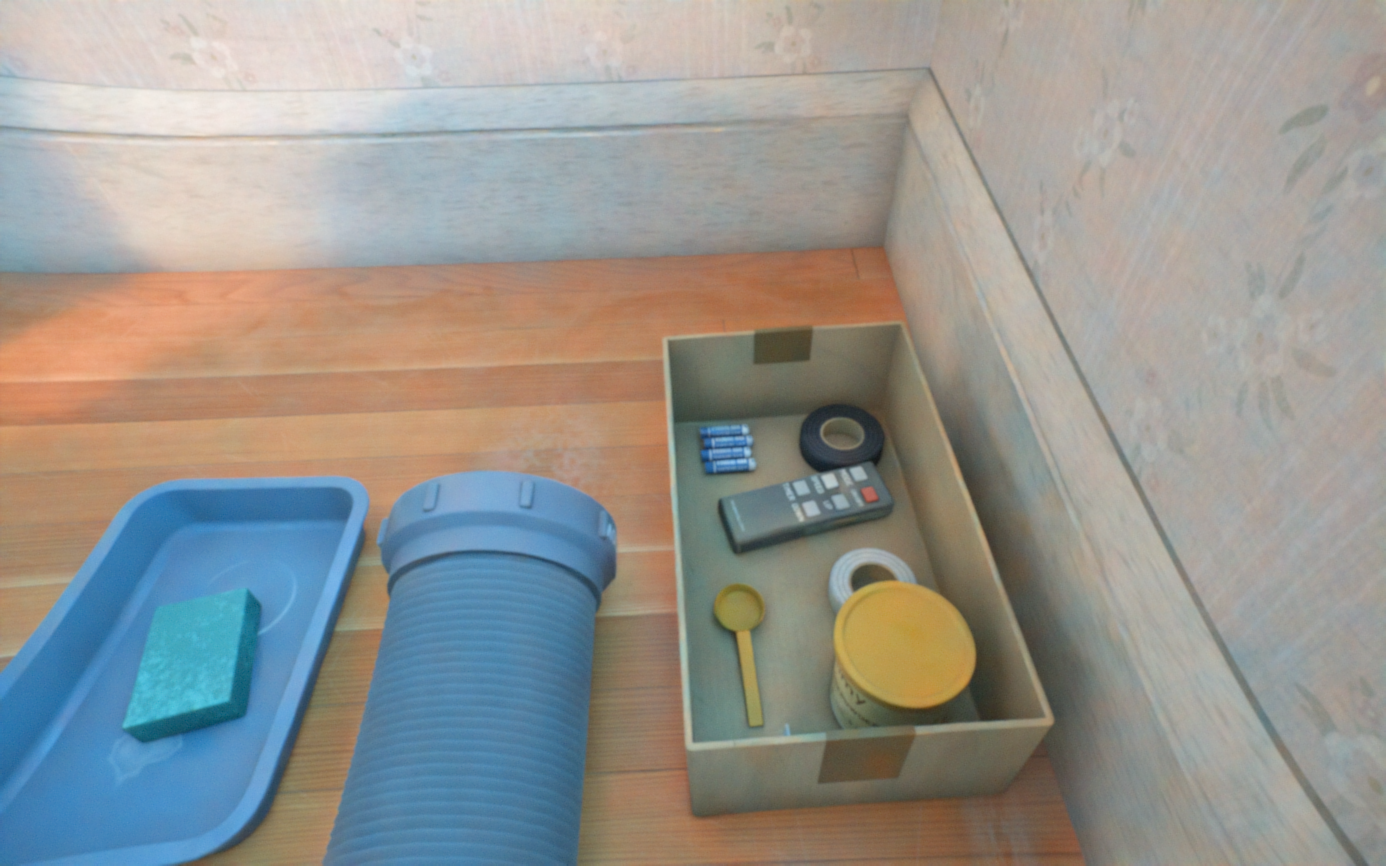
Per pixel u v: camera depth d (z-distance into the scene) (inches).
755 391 28.25
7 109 31.52
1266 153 13.84
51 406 30.95
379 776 16.96
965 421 26.46
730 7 29.58
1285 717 14.05
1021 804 20.60
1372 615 12.30
